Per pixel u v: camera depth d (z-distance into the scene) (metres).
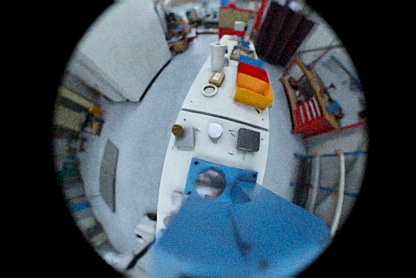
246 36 0.739
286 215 0.065
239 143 0.385
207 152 0.430
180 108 1.482
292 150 1.195
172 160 0.423
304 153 1.146
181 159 0.424
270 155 1.212
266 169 1.158
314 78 0.644
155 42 1.072
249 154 0.418
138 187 1.115
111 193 0.930
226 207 0.109
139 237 0.468
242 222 0.070
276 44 1.137
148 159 1.264
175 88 1.630
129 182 1.130
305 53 0.828
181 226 0.051
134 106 1.614
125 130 1.448
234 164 0.409
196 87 0.539
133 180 1.148
